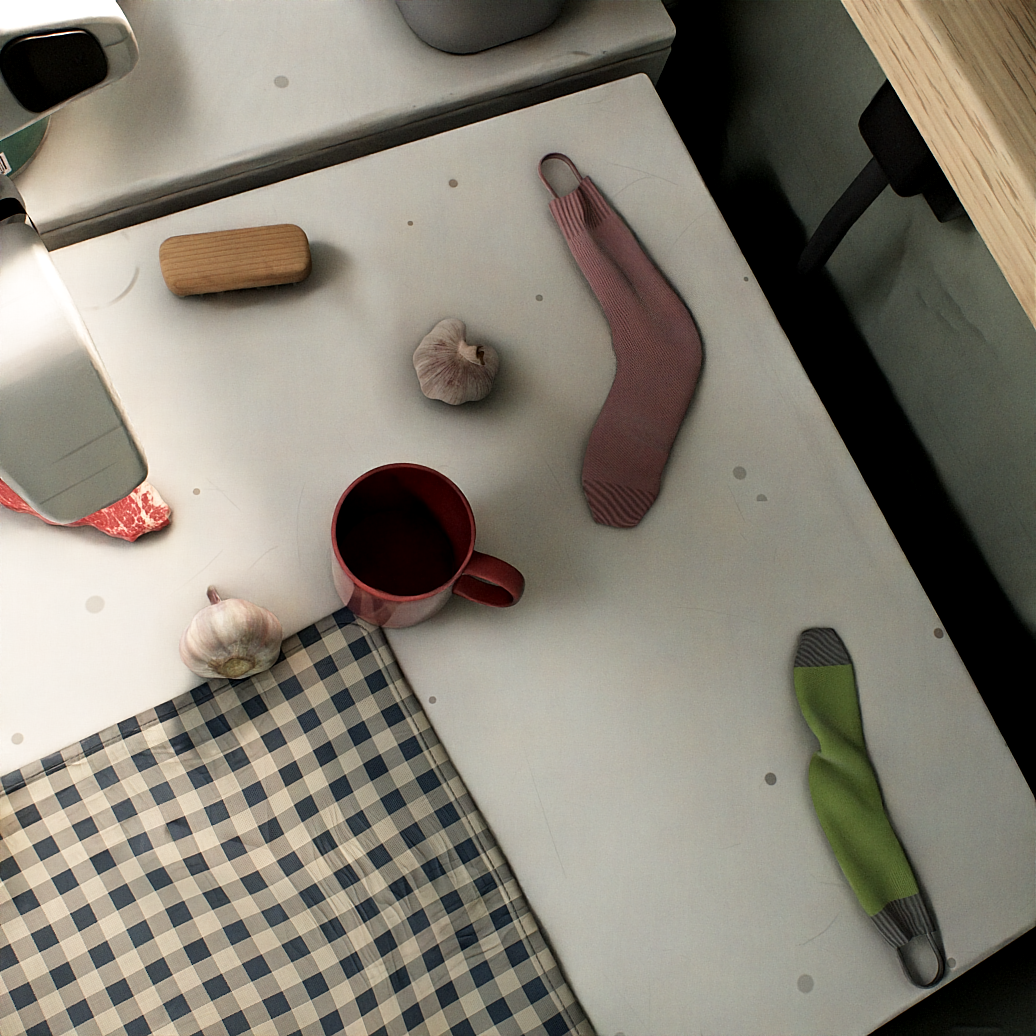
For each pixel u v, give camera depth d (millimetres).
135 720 612
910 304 881
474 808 633
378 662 646
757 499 724
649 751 664
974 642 983
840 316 977
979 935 670
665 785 660
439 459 690
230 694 625
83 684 614
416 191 740
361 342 702
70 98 320
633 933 633
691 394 731
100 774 601
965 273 809
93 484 339
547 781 647
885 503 1028
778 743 680
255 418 675
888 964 655
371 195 733
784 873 659
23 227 331
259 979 589
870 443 1012
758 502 723
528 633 670
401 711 640
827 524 728
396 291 717
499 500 690
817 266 859
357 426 686
